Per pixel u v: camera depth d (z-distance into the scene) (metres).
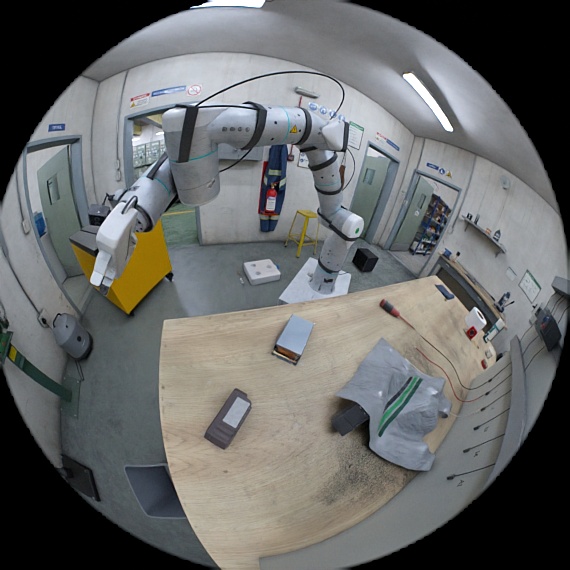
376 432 0.220
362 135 1.753
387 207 2.958
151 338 1.139
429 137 1.421
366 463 0.185
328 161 0.431
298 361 0.357
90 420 0.359
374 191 3.024
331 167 0.450
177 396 0.265
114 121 0.569
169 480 0.349
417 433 0.212
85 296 1.169
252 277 1.817
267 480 0.164
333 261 0.732
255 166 1.839
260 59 0.670
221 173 1.762
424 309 0.622
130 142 0.982
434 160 1.622
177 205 4.006
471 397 0.216
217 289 1.736
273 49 0.495
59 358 0.445
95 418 0.405
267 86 1.034
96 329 0.966
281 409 0.292
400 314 0.571
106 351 0.873
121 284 0.981
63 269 1.125
